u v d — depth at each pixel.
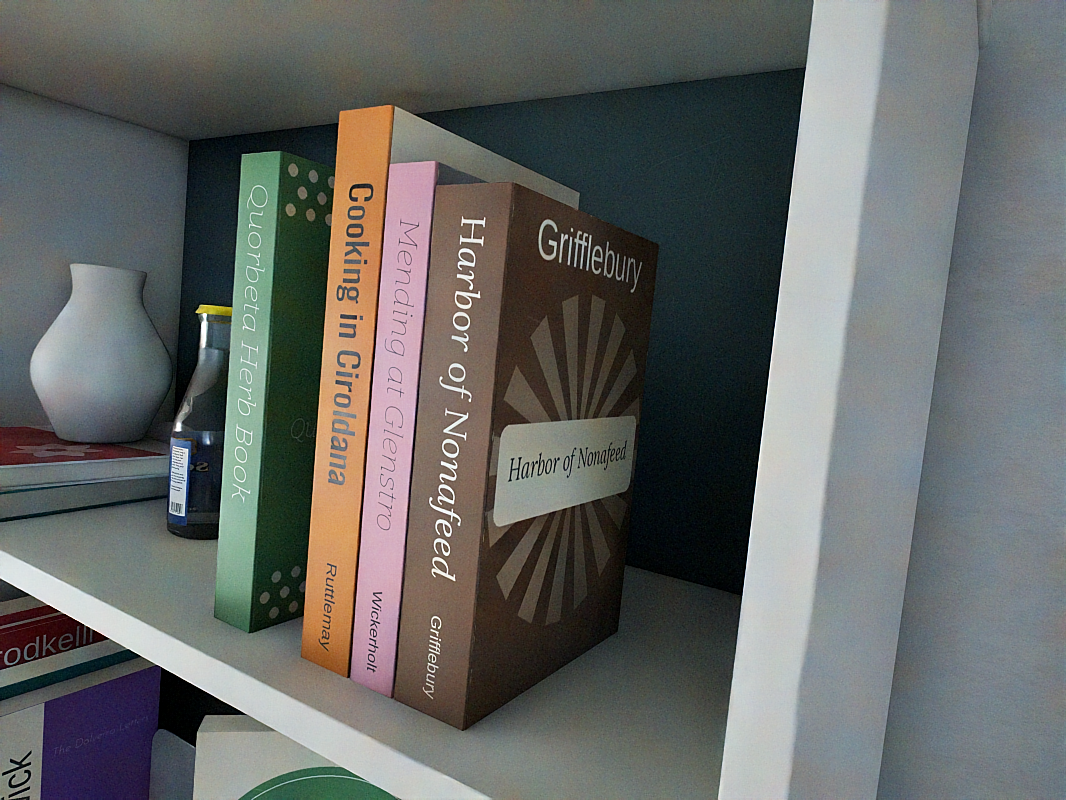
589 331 0.346
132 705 0.644
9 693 0.584
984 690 0.454
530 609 0.331
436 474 0.302
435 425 0.302
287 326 0.366
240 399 0.370
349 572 0.330
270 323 0.358
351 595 0.330
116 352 0.607
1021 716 0.444
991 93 0.447
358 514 0.326
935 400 0.466
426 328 0.303
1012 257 0.443
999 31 0.445
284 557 0.383
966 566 0.459
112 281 0.618
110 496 0.583
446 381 0.298
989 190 0.449
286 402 0.371
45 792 0.591
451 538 0.298
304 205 0.366
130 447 0.622
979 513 0.454
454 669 0.298
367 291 0.321
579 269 0.331
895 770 0.482
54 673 0.611
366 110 0.320
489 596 0.301
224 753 0.476
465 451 0.293
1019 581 0.444
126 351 0.612
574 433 0.346
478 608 0.295
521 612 0.324
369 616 0.324
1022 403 0.441
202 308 0.512
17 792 0.572
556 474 0.336
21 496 0.525
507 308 0.287
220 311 0.511
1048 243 0.433
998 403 0.448
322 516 0.339
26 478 0.527
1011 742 0.447
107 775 0.633
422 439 0.305
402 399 0.311
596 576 0.385
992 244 0.448
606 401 0.370
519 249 0.289
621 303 0.371
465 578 0.294
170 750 0.616
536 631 0.338
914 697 0.475
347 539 0.330
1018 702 0.445
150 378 0.628
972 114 0.453
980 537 0.454
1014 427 0.444
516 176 0.395
